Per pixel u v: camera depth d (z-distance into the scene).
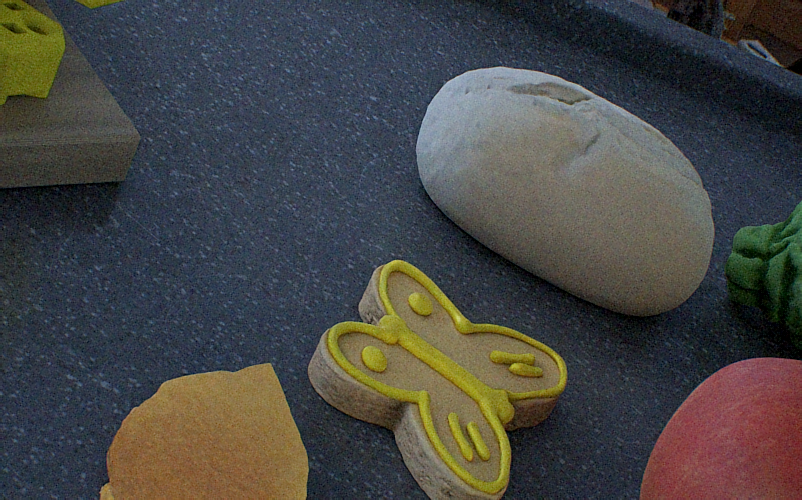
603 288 0.692
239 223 0.643
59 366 0.556
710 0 2.213
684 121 0.839
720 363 0.715
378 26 0.778
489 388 0.615
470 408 0.609
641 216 0.684
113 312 0.583
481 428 0.604
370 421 0.599
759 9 2.679
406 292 0.638
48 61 0.603
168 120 0.667
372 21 0.779
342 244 0.661
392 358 0.609
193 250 0.622
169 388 0.552
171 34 0.706
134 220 0.619
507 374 0.631
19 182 0.601
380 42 0.770
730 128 0.854
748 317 0.747
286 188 0.669
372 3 0.789
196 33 0.714
